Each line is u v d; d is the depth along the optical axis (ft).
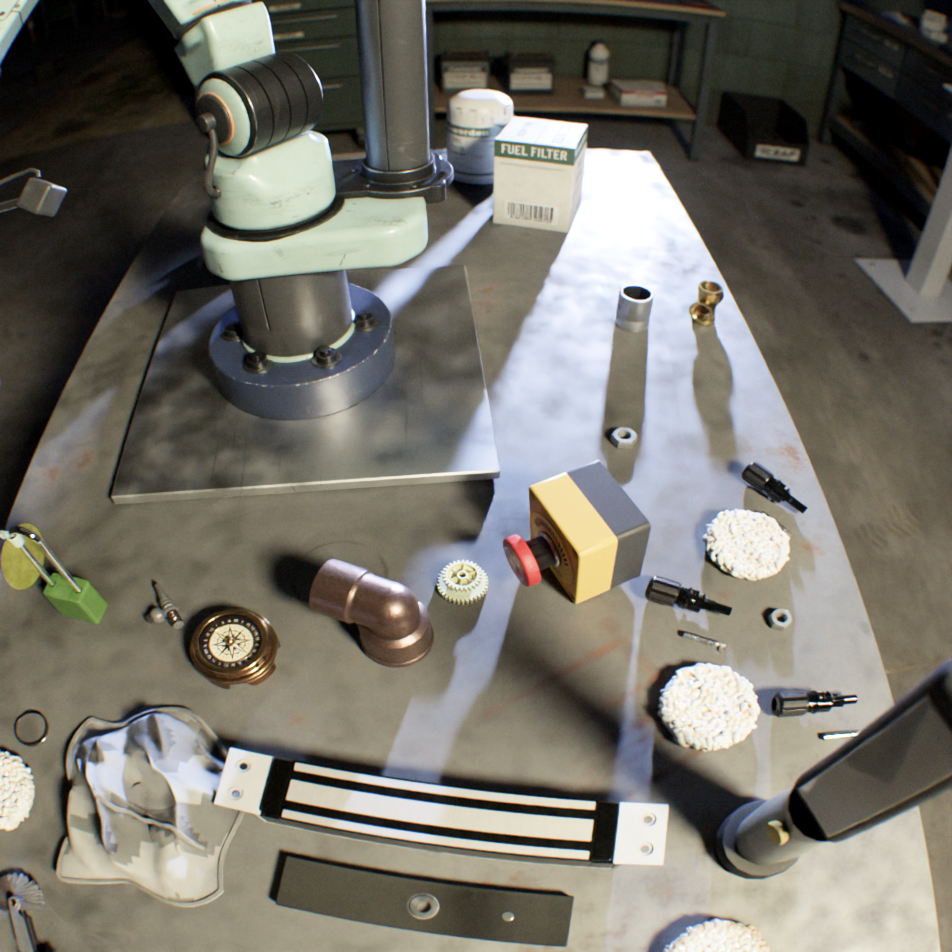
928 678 0.749
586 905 1.306
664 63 9.870
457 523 1.972
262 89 1.478
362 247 1.798
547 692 1.650
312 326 2.043
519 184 2.831
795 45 9.389
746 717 1.549
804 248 8.082
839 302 7.336
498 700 1.637
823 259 7.937
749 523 1.909
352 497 2.029
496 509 2.003
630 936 1.251
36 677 1.621
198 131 10.744
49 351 6.790
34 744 1.486
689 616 1.779
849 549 5.179
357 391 2.171
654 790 1.481
